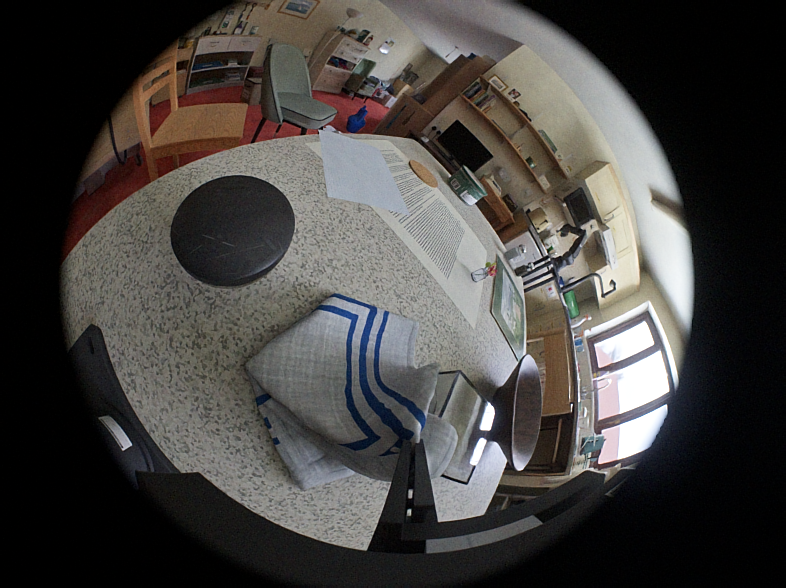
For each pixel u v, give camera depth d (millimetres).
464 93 1092
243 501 55
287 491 80
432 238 322
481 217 614
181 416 65
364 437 95
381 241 244
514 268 649
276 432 98
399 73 3132
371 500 105
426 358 212
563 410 340
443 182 517
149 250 84
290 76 691
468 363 254
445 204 435
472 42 946
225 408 90
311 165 229
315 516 75
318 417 99
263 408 103
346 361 147
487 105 1068
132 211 71
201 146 421
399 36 1695
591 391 808
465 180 492
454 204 480
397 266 243
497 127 1153
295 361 122
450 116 1445
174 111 287
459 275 329
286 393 104
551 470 556
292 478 88
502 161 1476
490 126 1301
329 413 109
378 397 134
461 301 300
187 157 680
